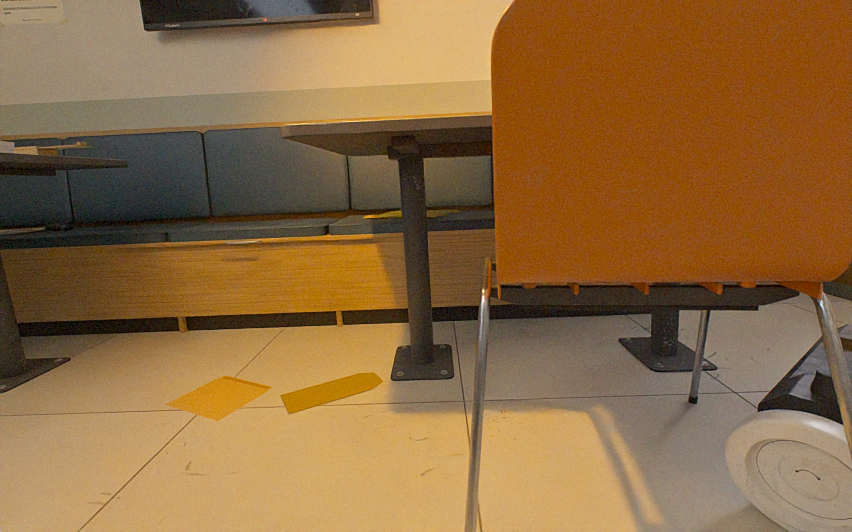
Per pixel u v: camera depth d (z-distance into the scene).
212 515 0.710
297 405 1.048
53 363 1.373
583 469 0.780
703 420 0.914
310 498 0.738
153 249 1.557
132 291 1.587
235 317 1.640
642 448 0.831
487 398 1.046
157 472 0.825
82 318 1.610
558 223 0.502
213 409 1.051
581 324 1.529
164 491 0.772
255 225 1.568
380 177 1.862
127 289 1.586
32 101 1.900
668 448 0.828
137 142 1.872
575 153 0.467
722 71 0.416
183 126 1.896
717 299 0.594
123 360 1.389
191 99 1.885
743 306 0.591
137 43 1.848
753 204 0.462
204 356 1.392
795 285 0.556
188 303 1.591
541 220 0.504
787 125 0.426
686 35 0.409
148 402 1.103
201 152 1.873
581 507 0.691
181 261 1.563
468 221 1.500
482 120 0.810
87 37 1.848
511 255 0.528
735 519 0.654
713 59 0.413
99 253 1.564
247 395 1.116
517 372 1.177
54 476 0.828
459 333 1.494
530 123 0.462
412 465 0.812
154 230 1.560
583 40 0.424
